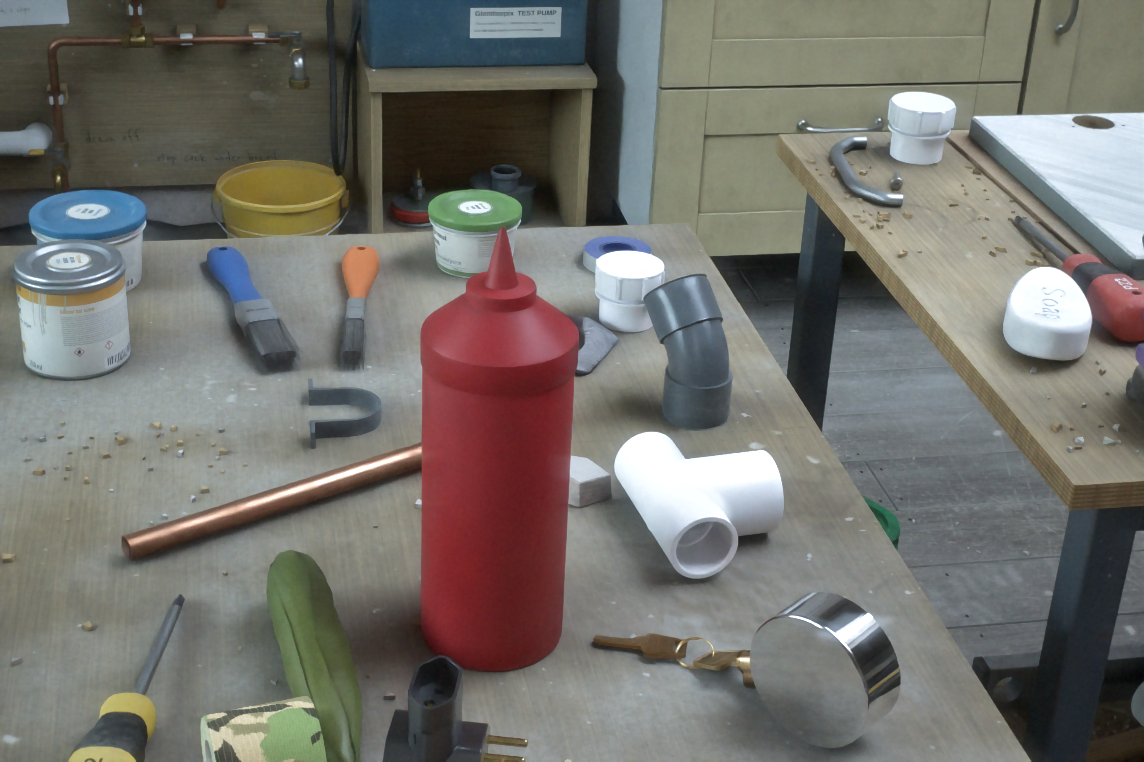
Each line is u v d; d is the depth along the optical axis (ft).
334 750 2.801
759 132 9.197
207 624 3.193
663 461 3.489
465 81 9.378
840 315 10.080
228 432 3.815
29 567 3.328
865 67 9.143
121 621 3.189
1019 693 5.592
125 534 3.443
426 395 2.939
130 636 3.151
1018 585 7.692
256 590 3.294
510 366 2.827
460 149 10.525
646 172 9.356
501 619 3.052
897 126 4.698
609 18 10.060
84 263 3.973
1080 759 3.645
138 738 2.791
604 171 10.390
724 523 3.327
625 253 4.381
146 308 4.340
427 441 2.972
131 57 9.943
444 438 2.924
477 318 2.862
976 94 9.336
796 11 8.949
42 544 3.399
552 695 3.053
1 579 3.289
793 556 3.477
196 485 3.616
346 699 2.879
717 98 9.066
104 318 3.963
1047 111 9.459
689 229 4.941
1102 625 3.489
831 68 9.109
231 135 10.258
